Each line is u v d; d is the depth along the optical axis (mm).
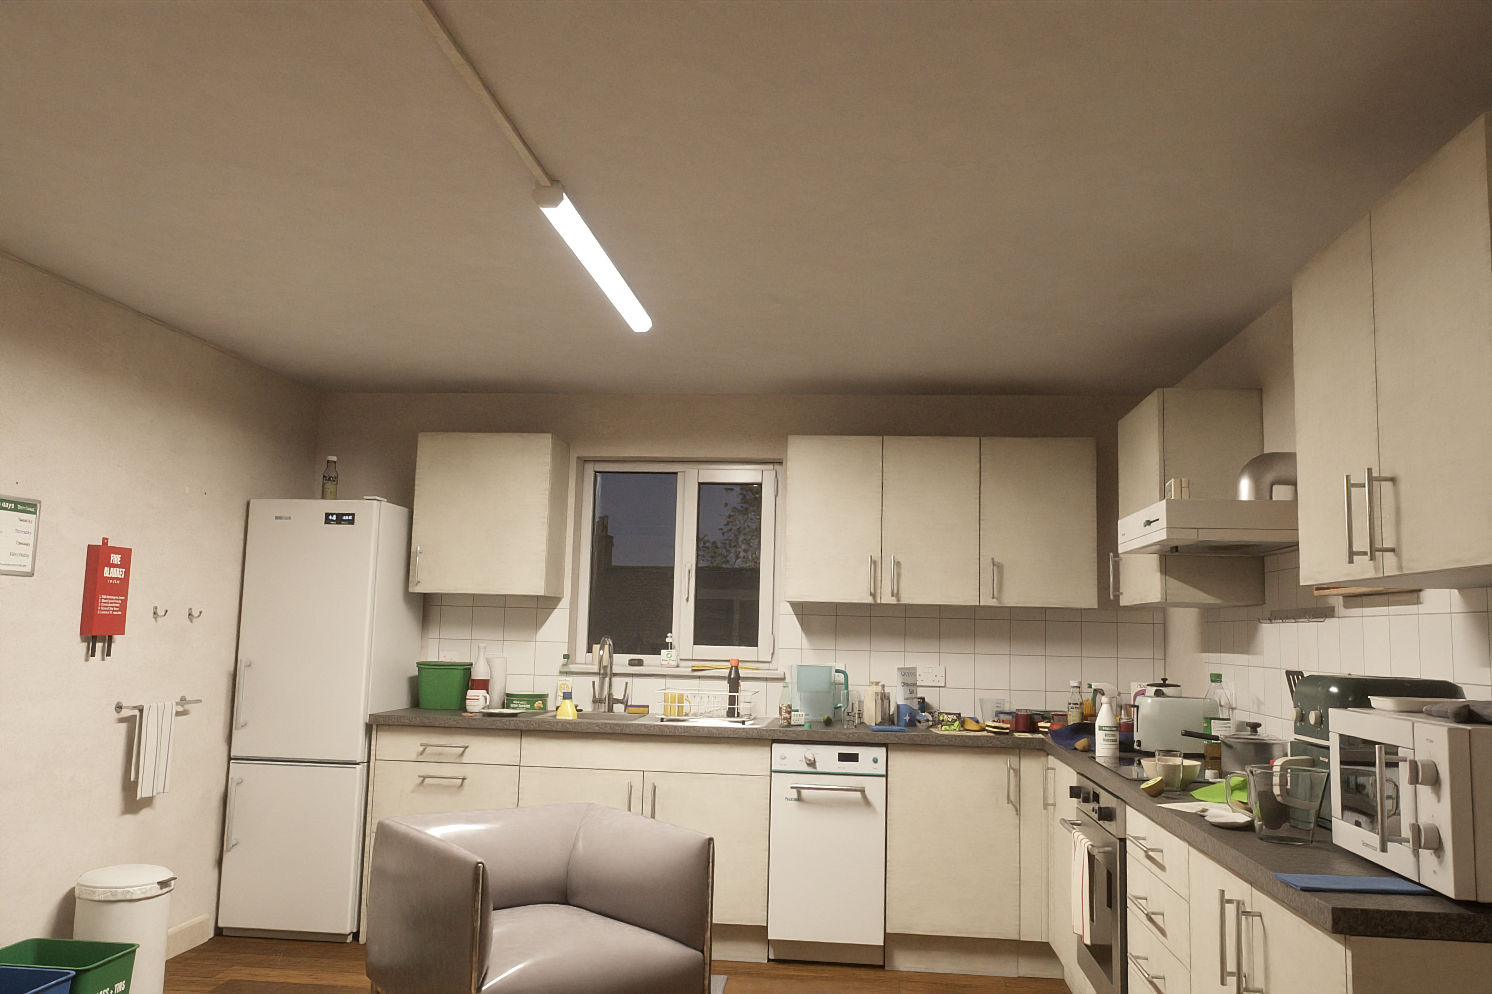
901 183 2741
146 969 3680
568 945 2894
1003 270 3369
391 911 3042
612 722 4528
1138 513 3453
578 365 4740
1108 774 3213
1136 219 2934
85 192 2942
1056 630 4953
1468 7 1927
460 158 2664
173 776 4326
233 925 4580
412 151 2631
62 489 3708
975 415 5103
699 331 4149
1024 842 4337
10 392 3477
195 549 4446
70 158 2725
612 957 2905
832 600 4755
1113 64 2149
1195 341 4104
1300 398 2518
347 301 3882
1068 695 4917
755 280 3529
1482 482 1767
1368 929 1641
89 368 3828
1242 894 2112
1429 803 1728
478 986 2675
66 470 3725
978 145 2518
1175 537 3129
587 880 3266
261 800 4627
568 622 5182
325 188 2871
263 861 4597
